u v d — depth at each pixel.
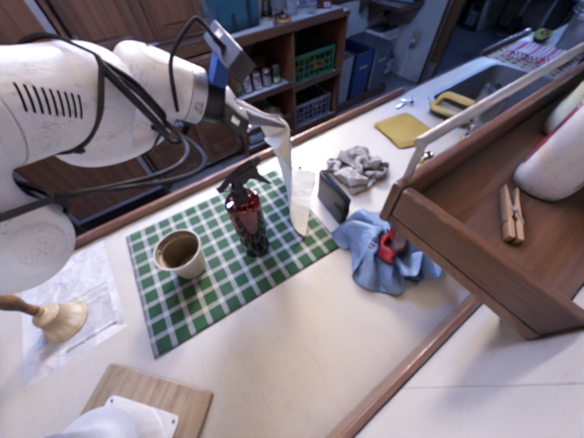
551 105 0.366
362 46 2.386
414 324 0.457
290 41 1.668
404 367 0.365
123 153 0.277
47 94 0.176
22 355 0.455
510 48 1.140
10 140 0.159
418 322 0.459
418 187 0.256
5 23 0.927
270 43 1.874
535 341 0.188
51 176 1.339
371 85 2.619
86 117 0.205
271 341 0.450
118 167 1.512
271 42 1.857
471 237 0.193
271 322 0.470
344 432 0.319
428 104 0.910
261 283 0.516
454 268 0.221
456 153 0.256
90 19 1.181
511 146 0.315
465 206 0.260
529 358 0.175
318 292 0.501
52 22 1.030
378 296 0.491
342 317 0.470
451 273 0.227
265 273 0.529
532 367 0.164
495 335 0.256
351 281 0.512
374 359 0.426
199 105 0.328
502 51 1.158
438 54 2.519
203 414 0.381
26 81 0.167
